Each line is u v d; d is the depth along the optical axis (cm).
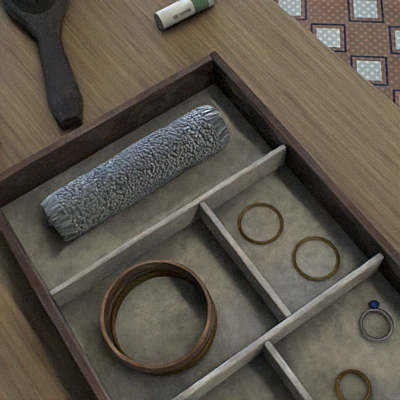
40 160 42.6
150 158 41.6
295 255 41.0
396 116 46.5
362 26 153.9
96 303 40.4
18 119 48.1
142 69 49.7
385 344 38.2
